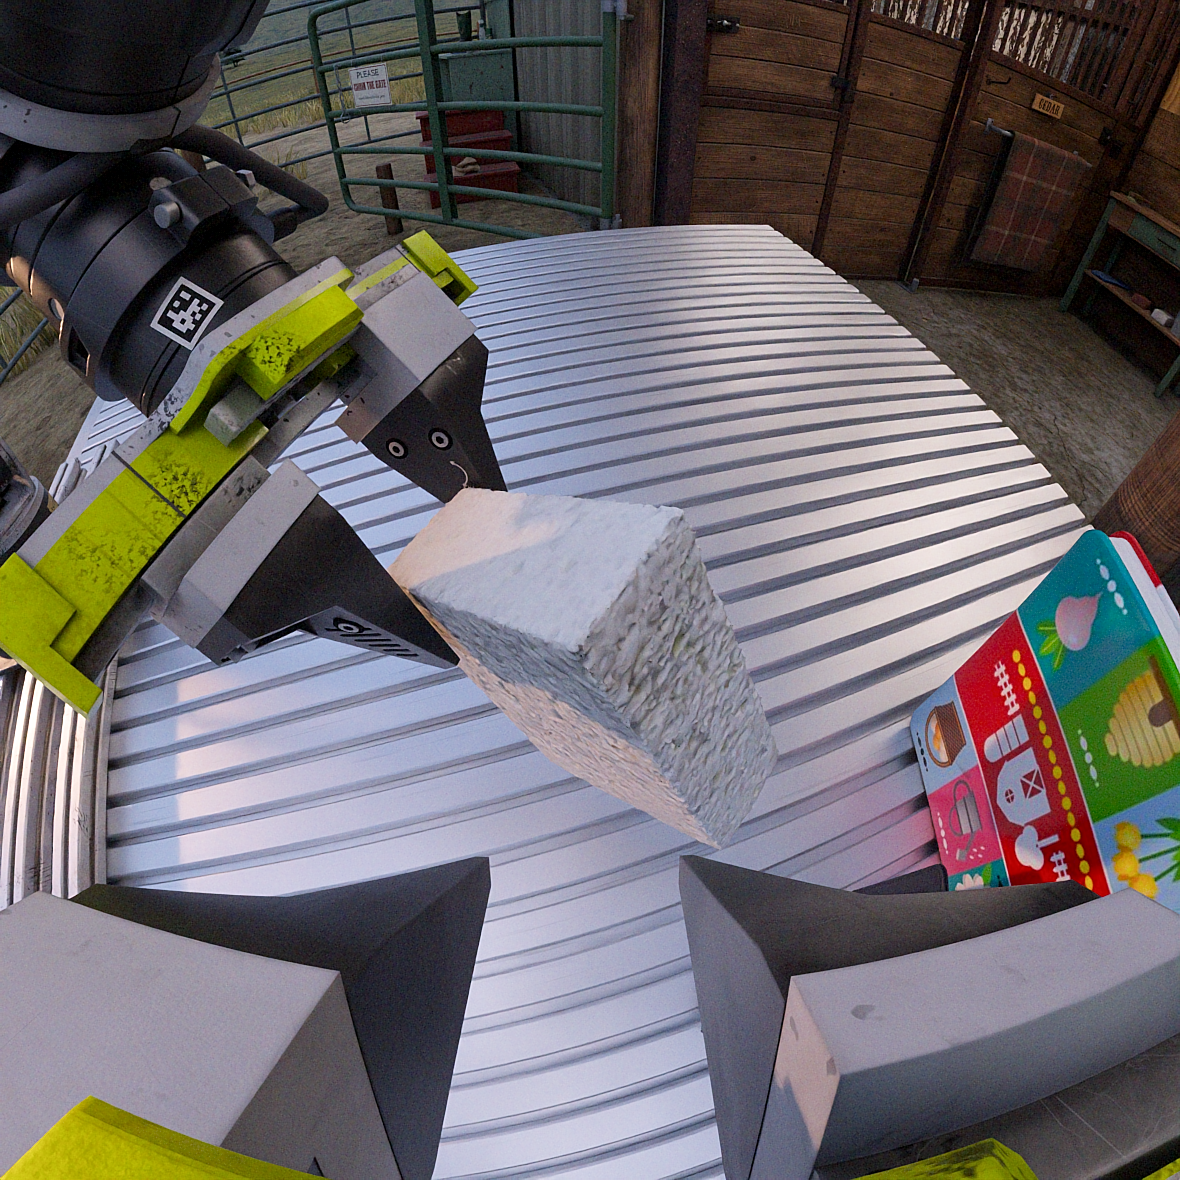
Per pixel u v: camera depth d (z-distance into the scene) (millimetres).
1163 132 1441
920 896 51
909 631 386
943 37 1230
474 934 80
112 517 90
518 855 321
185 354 99
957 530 445
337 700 362
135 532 94
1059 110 1401
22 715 310
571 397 523
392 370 146
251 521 105
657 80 1295
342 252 2480
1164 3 899
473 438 168
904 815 327
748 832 327
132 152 70
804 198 1858
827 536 444
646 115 1387
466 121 2685
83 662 84
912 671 369
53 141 56
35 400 2007
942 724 303
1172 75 1219
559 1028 257
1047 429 1710
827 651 392
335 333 117
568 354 565
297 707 356
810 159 1700
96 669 86
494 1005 263
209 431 109
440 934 63
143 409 109
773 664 376
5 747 312
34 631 74
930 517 448
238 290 101
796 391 549
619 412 513
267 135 6397
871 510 449
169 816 310
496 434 495
